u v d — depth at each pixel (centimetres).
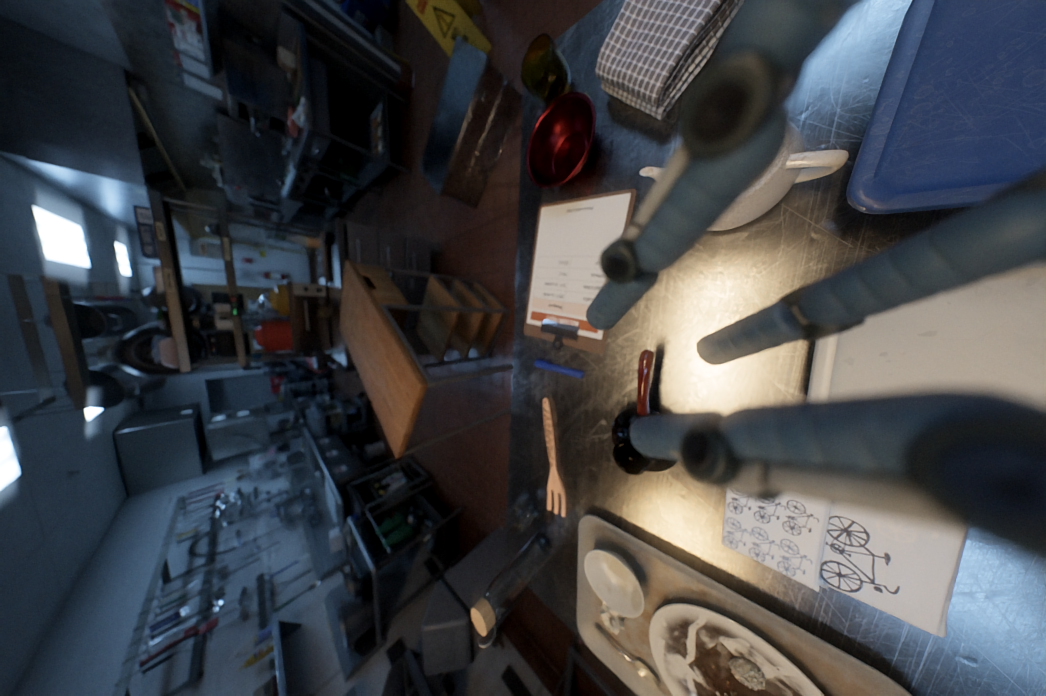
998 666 25.6
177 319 155.5
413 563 268.5
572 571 61.7
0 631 168.9
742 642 38.4
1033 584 24.0
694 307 40.1
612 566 52.9
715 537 41.0
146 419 363.6
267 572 253.3
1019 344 19.0
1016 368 19.1
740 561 39.1
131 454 336.9
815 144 30.4
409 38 251.1
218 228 165.0
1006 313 19.2
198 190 509.7
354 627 190.2
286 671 186.3
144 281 477.4
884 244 27.8
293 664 190.0
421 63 240.7
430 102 236.6
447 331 167.0
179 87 266.6
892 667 30.1
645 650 50.6
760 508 35.8
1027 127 18.1
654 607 48.6
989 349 19.7
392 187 307.9
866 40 27.4
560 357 58.3
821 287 7.6
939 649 27.8
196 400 512.9
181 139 355.0
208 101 283.9
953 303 20.6
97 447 293.2
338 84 254.4
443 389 269.1
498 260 194.4
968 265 5.3
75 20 205.6
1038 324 18.4
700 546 42.6
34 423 215.5
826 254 30.6
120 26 208.2
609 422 51.6
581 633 59.4
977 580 25.9
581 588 58.5
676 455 7.7
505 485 213.6
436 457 294.5
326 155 378.4
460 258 227.5
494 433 217.3
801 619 35.1
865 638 31.3
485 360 216.4
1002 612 25.2
